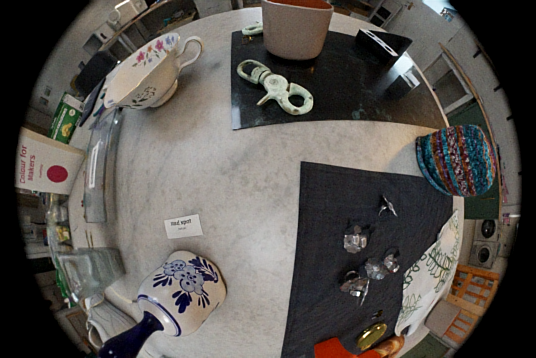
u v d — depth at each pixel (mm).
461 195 76
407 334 77
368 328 96
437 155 94
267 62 143
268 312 112
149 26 853
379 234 118
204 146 133
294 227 123
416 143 128
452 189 85
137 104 100
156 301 53
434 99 141
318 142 131
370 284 111
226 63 147
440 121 134
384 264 102
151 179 130
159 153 134
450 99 516
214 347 102
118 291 109
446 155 81
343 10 949
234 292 115
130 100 86
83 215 124
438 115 136
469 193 58
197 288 83
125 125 142
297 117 133
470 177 50
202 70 147
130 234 123
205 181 129
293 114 130
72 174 123
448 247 97
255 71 124
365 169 127
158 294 58
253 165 130
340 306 109
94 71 247
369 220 118
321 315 108
